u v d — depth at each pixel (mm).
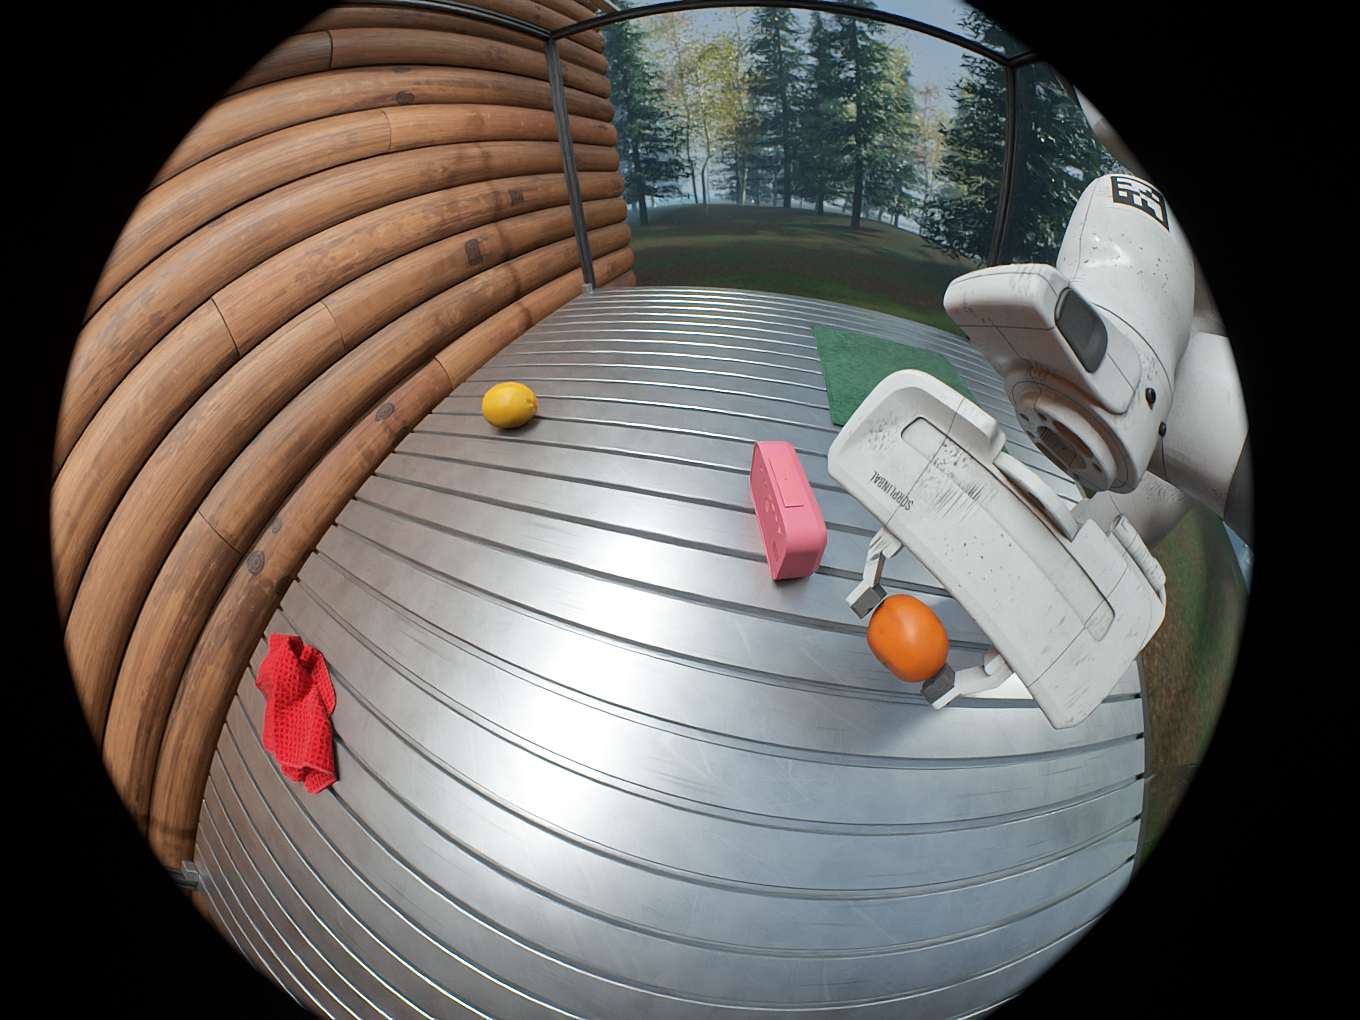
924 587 303
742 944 126
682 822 203
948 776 180
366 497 479
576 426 519
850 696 259
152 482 175
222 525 338
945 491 127
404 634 320
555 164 897
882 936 100
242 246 210
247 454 385
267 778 180
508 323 1025
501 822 204
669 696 272
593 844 202
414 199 530
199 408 256
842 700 248
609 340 725
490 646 310
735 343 664
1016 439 433
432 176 527
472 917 139
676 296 907
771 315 775
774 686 267
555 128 786
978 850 122
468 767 234
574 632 317
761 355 623
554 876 175
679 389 559
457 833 193
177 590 233
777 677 276
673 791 220
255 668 277
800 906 141
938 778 182
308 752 195
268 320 341
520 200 835
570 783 228
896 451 145
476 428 554
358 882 134
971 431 111
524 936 133
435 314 747
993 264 512
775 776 218
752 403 518
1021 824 117
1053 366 66
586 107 846
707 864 178
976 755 182
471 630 322
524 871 176
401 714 262
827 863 162
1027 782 142
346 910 105
